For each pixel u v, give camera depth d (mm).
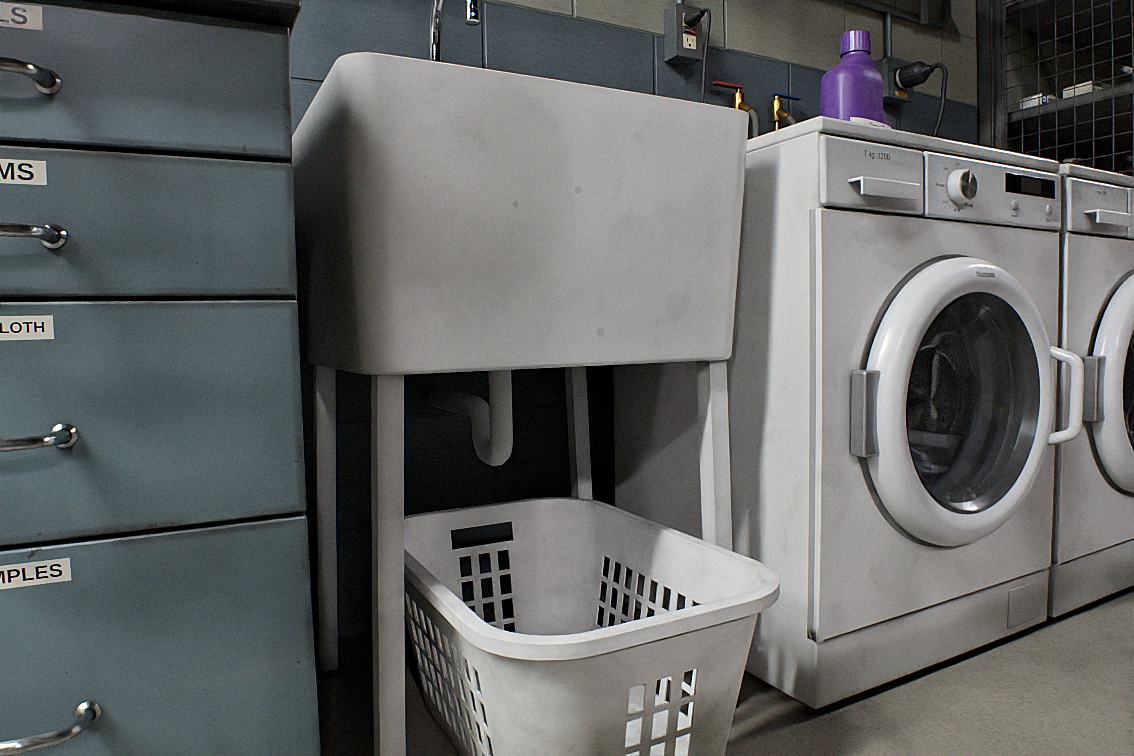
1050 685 1120
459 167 824
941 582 1168
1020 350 1197
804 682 1065
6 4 583
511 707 758
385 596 837
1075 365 1176
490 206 846
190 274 663
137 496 651
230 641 693
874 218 1052
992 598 1242
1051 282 1276
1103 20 2177
